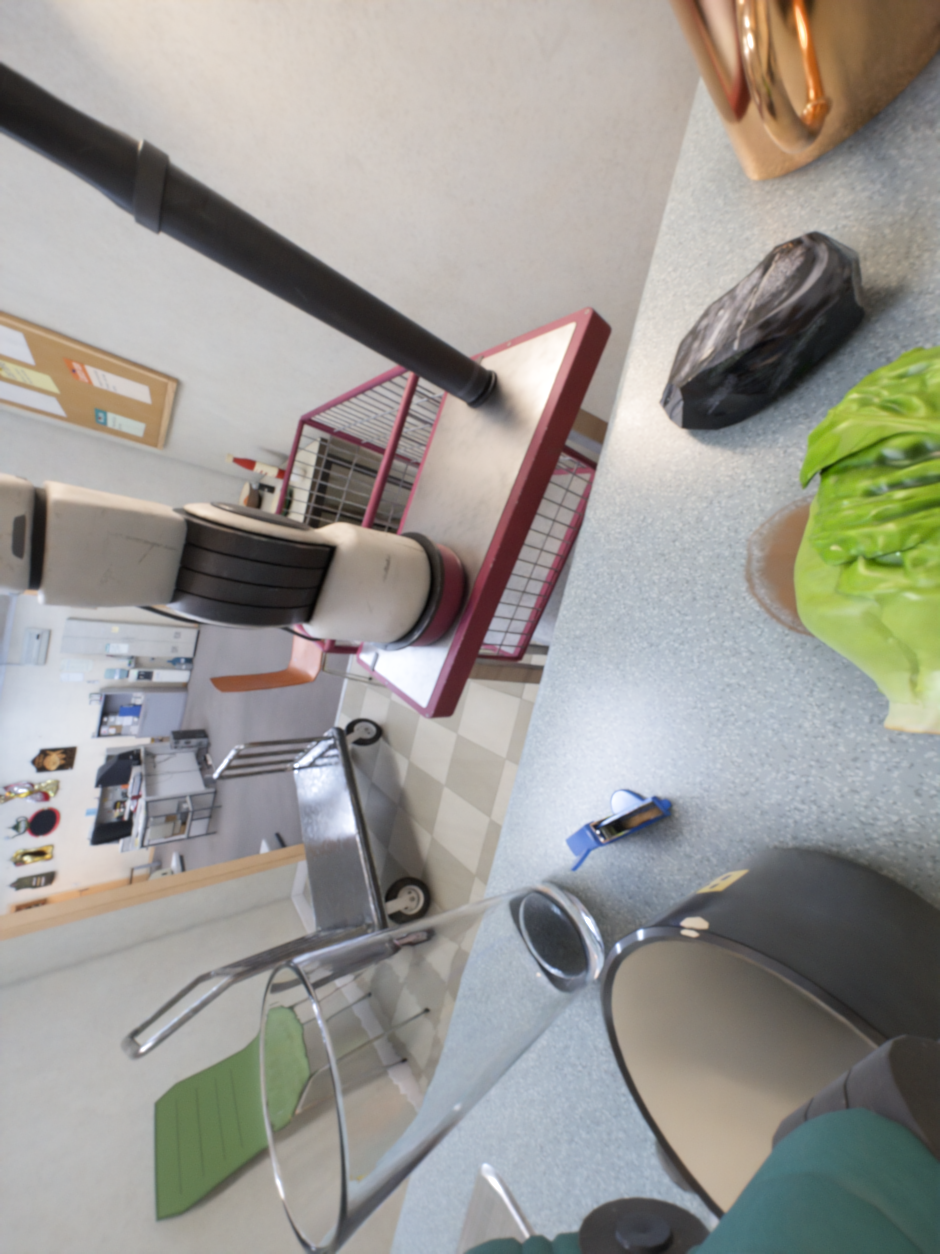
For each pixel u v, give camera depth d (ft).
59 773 25.630
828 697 0.548
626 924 0.708
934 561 0.365
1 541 0.749
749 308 0.573
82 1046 5.647
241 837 13.241
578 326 1.161
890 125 0.582
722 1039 0.436
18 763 24.393
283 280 1.018
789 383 0.608
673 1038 0.417
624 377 0.867
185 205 0.869
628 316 2.188
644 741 0.727
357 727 7.200
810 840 0.542
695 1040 0.425
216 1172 4.510
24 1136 4.699
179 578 1.024
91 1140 4.743
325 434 4.396
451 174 1.602
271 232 0.962
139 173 0.813
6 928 6.141
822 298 0.524
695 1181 0.327
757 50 0.463
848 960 0.322
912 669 0.409
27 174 1.855
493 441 1.379
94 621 24.013
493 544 1.312
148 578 0.967
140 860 29.352
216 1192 4.478
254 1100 5.116
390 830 6.741
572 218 1.707
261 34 1.272
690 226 0.797
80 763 26.152
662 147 1.418
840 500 0.456
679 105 1.301
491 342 2.549
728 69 0.570
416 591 1.283
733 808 0.612
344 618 1.279
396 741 6.977
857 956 0.329
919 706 0.407
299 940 5.411
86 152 0.778
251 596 1.065
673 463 0.757
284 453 5.206
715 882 0.471
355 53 1.286
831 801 0.532
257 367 3.231
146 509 0.924
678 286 0.799
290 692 11.523
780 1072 0.418
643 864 0.700
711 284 0.749
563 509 2.610
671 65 1.213
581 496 2.438
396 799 6.732
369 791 7.434
